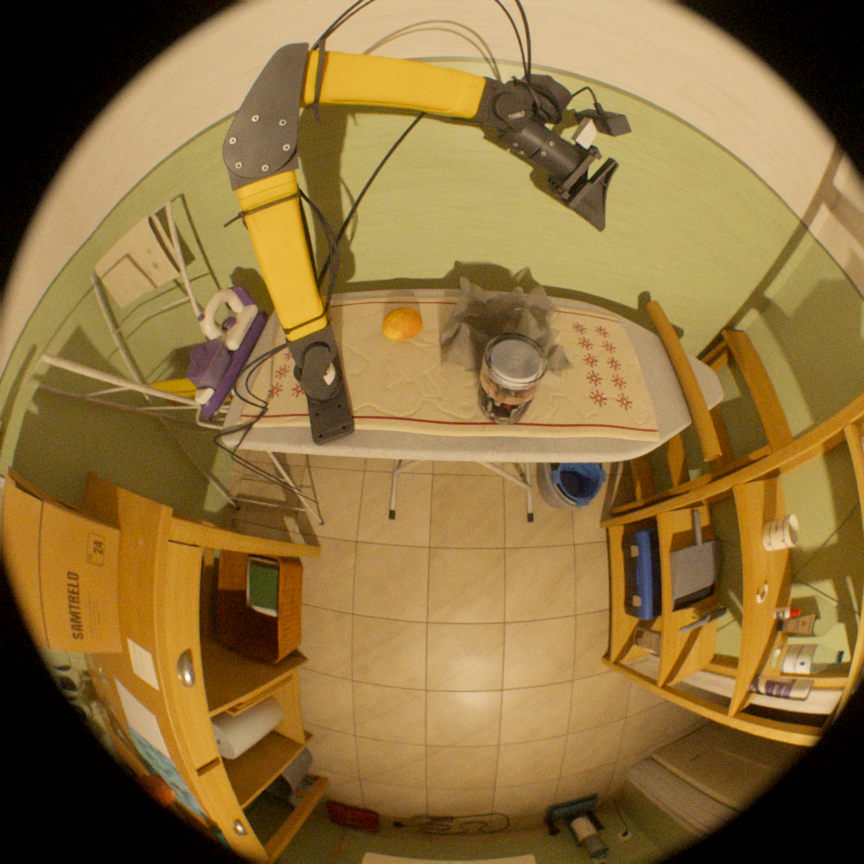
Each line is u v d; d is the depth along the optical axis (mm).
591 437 419
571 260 543
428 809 495
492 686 877
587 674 879
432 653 946
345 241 507
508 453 407
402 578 1086
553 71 177
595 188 265
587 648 939
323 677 852
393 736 739
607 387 461
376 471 1291
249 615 934
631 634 872
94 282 250
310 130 265
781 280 371
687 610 619
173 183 232
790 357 412
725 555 646
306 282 258
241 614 888
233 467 1173
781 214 213
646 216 398
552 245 514
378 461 1310
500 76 201
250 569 969
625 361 491
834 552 193
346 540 1147
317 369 350
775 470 467
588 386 460
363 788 544
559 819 392
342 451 406
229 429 411
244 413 424
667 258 476
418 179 392
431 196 427
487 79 133
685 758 382
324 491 1236
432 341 493
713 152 201
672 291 559
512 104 164
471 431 418
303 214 227
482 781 611
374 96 124
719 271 452
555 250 525
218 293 402
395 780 598
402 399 440
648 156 277
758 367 529
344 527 1170
